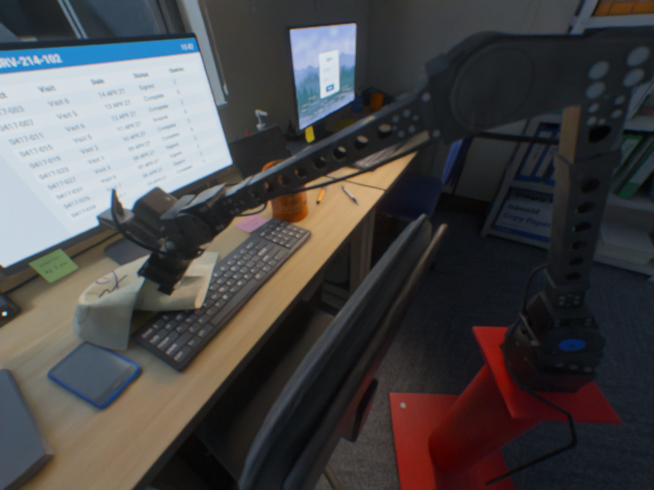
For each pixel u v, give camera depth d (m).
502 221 1.739
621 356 1.192
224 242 0.727
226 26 0.940
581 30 1.113
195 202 0.379
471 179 1.981
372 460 0.942
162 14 0.880
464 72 0.208
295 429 0.204
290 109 1.354
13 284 0.635
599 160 0.249
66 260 0.544
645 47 0.181
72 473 0.361
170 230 0.397
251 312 0.547
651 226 1.624
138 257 0.674
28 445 0.371
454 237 1.860
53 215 0.505
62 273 0.542
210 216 0.384
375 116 0.276
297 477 0.189
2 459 0.360
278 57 1.183
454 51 0.228
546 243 1.672
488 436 0.628
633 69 0.189
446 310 1.404
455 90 0.217
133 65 0.528
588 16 1.084
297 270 0.635
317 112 1.099
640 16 1.027
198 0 0.839
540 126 1.408
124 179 0.580
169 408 0.416
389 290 0.303
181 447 0.993
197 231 0.393
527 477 0.896
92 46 0.473
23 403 0.421
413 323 1.352
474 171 1.939
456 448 0.762
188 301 0.513
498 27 1.458
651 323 1.309
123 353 0.489
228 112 1.052
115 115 0.530
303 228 0.739
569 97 0.205
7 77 0.410
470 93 0.216
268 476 0.201
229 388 0.696
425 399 1.072
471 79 0.210
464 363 1.189
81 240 0.555
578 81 0.198
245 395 0.680
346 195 0.897
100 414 0.414
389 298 0.304
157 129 0.600
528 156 1.471
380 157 1.085
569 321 0.374
